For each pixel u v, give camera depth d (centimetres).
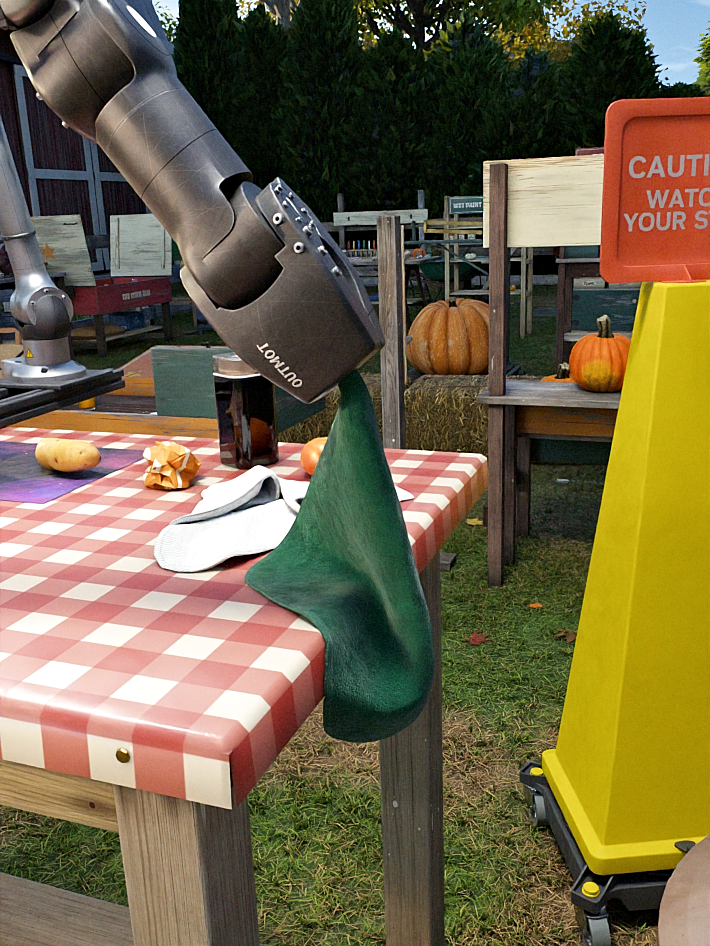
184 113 54.1
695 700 142.2
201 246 54.2
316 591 62.3
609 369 259.6
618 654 141.9
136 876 54.8
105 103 54.9
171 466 88.4
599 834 147.1
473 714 212.5
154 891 54.6
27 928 120.3
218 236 53.8
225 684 50.8
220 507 75.4
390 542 58.0
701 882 73.5
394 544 57.9
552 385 281.0
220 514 76.2
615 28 1308.6
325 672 56.2
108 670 52.9
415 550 73.8
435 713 101.4
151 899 54.9
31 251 128.1
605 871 144.4
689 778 144.7
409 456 97.1
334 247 57.6
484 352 561.8
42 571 68.5
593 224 249.3
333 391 436.1
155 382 291.6
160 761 46.8
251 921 59.3
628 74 1313.4
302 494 77.4
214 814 53.4
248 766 47.1
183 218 54.2
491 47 1440.2
